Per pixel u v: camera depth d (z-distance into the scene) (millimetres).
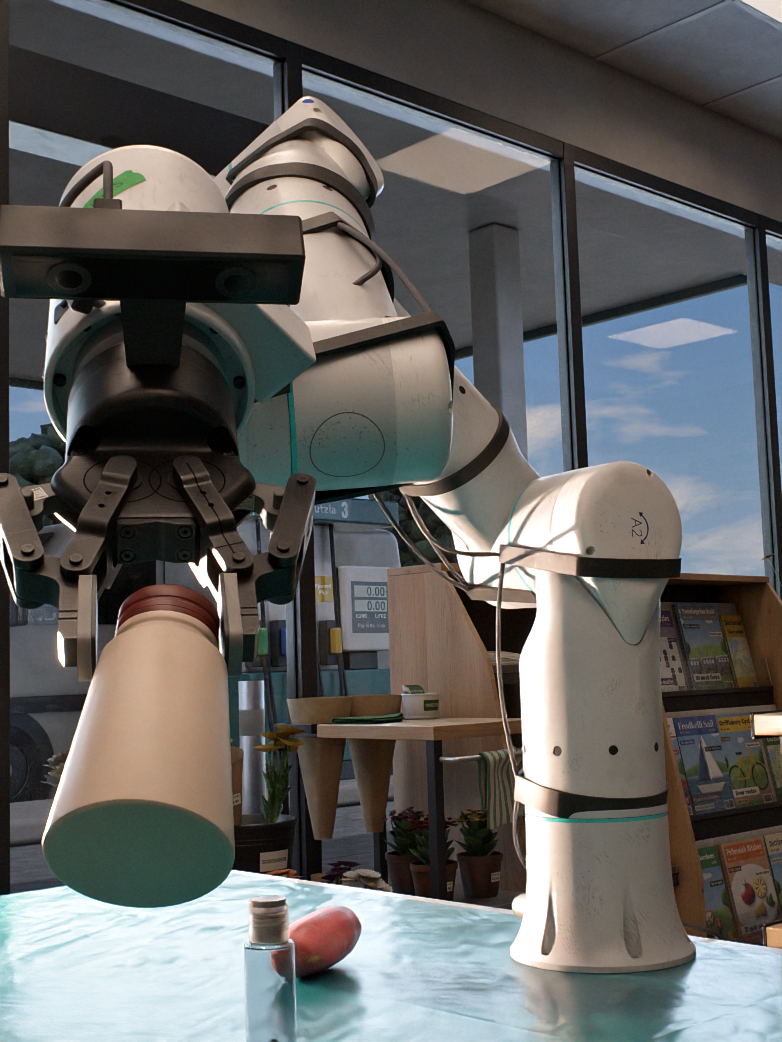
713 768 3997
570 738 1155
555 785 1159
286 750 3097
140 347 586
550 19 4143
